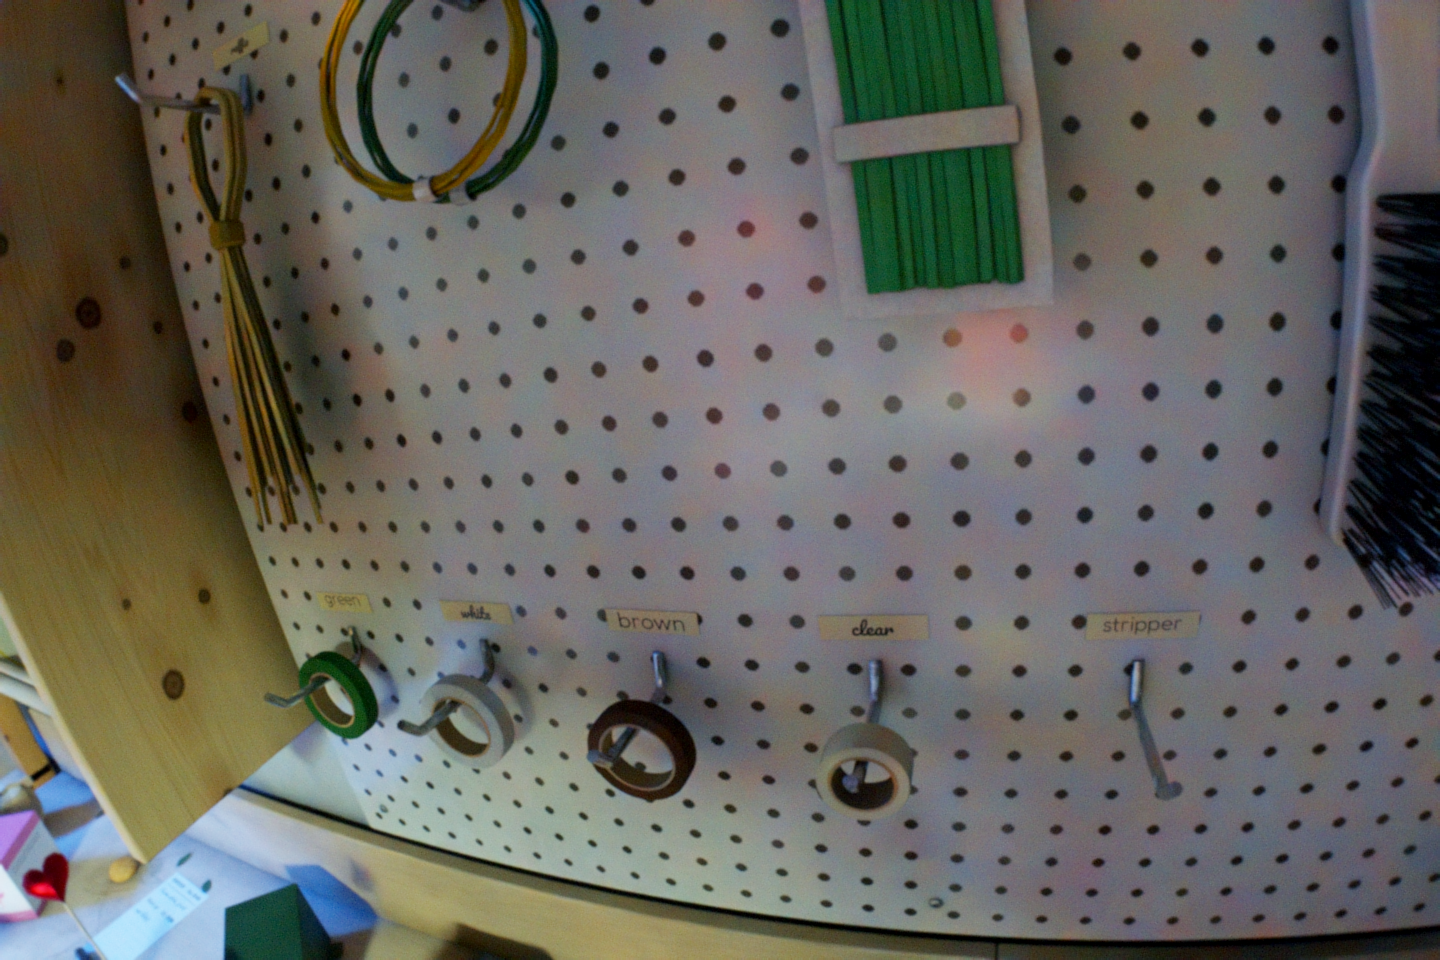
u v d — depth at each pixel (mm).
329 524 420
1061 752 316
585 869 459
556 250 310
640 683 381
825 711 350
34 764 887
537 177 301
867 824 368
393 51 300
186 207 375
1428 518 183
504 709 379
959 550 300
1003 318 262
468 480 370
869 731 295
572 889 507
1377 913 286
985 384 273
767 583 335
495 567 385
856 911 395
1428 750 252
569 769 425
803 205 272
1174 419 252
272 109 332
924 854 364
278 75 323
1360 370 206
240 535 468
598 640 380
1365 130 183
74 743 338
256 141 342
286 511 368
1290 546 251
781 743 366
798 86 256
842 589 324
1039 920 356
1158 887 325
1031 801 331
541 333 327
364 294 352
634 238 298
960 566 302
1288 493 245
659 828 419
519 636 398
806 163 265
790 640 342
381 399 372
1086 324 252
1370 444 201
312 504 359
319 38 309
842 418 297
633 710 334
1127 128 223
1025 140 202
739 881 415
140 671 386
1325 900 294
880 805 291
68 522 348
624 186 291
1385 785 265
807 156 264
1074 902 345
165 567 410
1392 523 189
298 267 361
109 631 369
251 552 477
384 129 316
